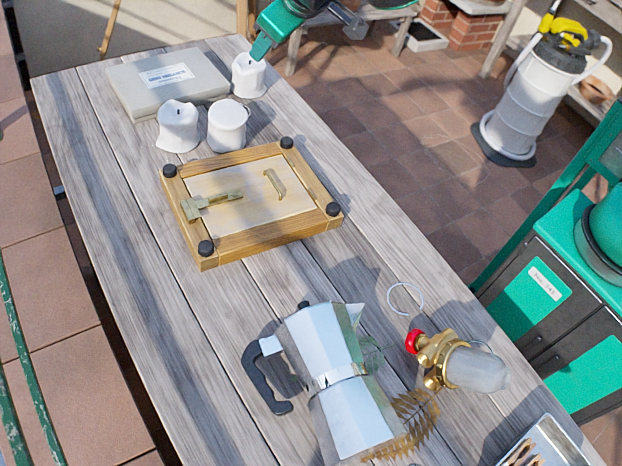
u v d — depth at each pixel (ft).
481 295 3.341
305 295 2.266
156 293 2.124
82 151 2.566
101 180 2.463
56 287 2.694
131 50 7.243
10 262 2.725
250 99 3.107
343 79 7.798
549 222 2.728
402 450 1.882
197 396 1.876
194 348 2.001
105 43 5.395
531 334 3.071
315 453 1.821
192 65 3.036
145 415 4.020
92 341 2.542
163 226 2.356
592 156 2.885
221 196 2.366
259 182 2.531
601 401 2.761
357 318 1.967
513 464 1.876
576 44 5.605
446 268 2.527
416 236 2.627
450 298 2.410
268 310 2.181
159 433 3.949
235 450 1.772
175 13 7.160
